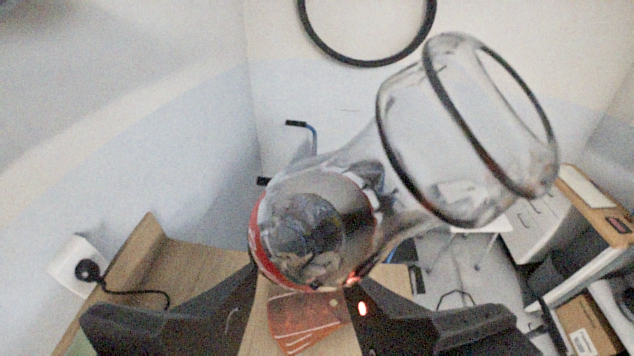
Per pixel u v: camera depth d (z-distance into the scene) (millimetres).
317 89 1090
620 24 498
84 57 259
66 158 258
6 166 163
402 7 783
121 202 390
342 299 349
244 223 1175
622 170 690
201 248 509
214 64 724
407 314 62
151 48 416
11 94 158
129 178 412
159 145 507
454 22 773
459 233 1579
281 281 73
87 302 273
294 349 325
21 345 153
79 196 287
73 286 233
